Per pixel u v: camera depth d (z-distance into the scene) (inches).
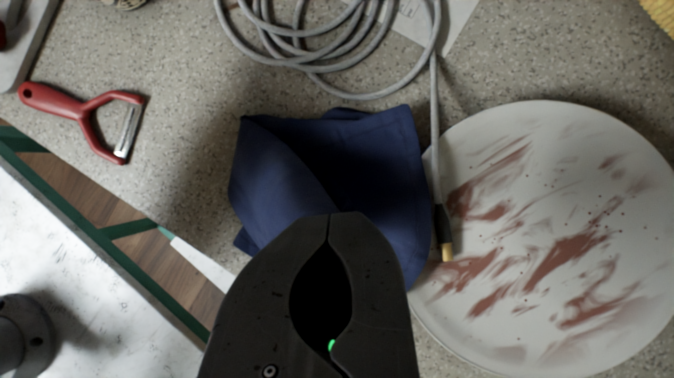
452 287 13.20
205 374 4.75
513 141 12.68
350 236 6.61
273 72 14.59
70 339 19.59
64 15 15.69
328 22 14.02
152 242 54.91
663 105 12.80
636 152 11.94
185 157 15.23
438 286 13.20
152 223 47.13
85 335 19.46
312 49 14.35
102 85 15.59
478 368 14.00
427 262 13.21
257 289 5.73
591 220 12.58
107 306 19.22
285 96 14.56
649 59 12.80
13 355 18.45
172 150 15.29
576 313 12.71
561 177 12.65
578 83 13.14
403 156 13.00
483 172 12.94
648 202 12.12
